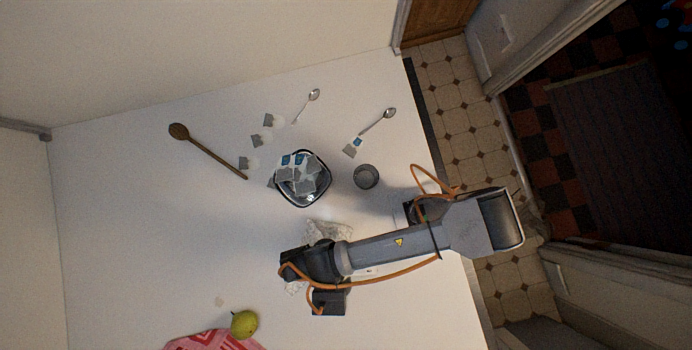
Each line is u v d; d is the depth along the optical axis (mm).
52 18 511
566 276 1403
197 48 673
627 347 1148
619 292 1130
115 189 843
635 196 1589
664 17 1646
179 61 703
